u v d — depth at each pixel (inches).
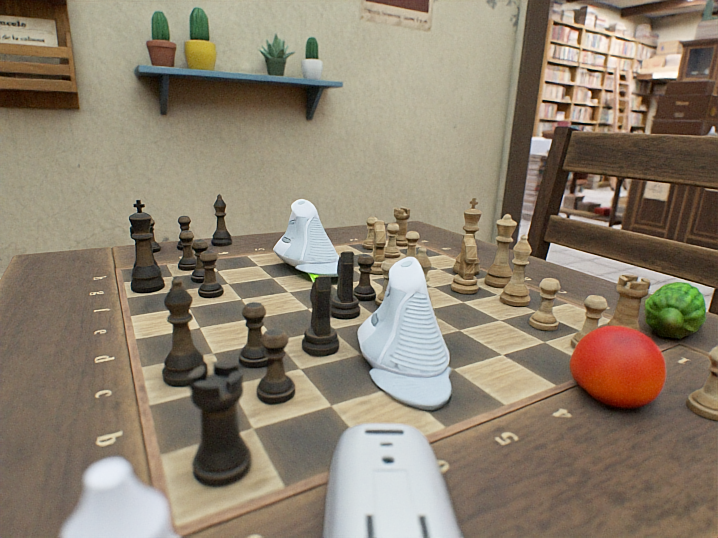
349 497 7.49
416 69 80.00
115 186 61.84
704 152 24.95
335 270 20.24
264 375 12.71
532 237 34.29
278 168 72.65
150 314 16.43
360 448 8.73
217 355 13.71
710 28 182.82
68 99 56.02
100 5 55.27
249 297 18.40
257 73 66.92
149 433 10.14
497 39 86.94
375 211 84.17
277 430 10.43
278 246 22.05
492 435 10.50
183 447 9.75
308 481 8.95
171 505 8.24
